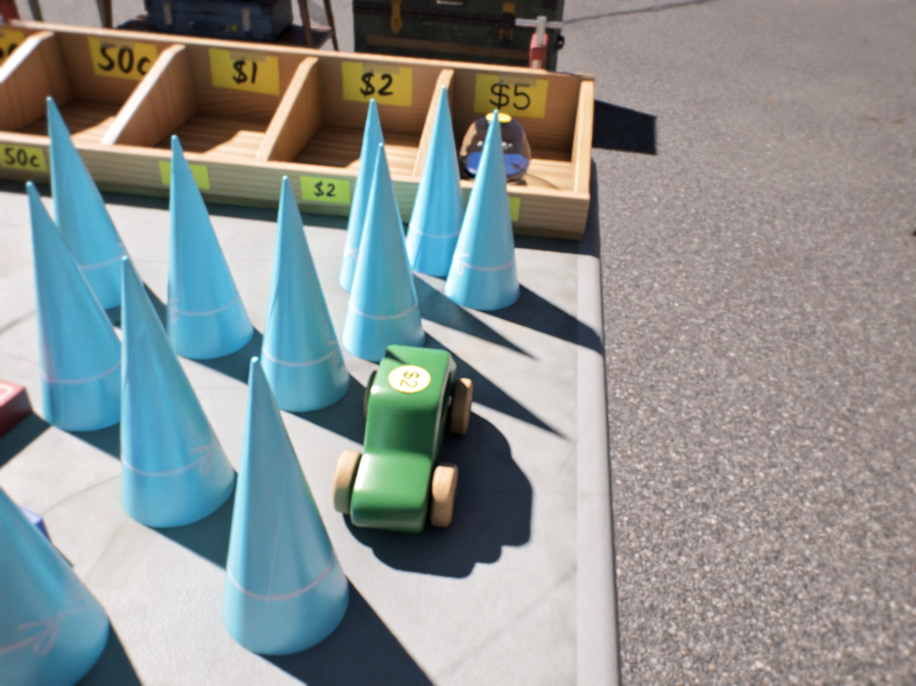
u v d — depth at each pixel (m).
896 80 3.787
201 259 0.484
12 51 0.846
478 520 0.407
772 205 2.535
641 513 1.402
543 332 0.555
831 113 3.339
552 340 0.548
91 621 0.332
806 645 1.198
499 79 0.791
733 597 1.263
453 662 0.340
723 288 2.080
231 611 0.340
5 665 0.305
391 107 0.824
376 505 0.377
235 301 0.513
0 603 0.294
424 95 0.812
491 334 0.550
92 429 0.450
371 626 0.353
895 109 3.415
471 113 0.816
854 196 2.622
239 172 0.678
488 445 0.455
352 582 0.372
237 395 0.482
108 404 0.449
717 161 2.833
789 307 2.015
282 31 3.309
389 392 0.396
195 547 0.385
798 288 2.098
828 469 1.521
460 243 0.568
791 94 3.541
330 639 0.347
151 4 3.124
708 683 1.138
